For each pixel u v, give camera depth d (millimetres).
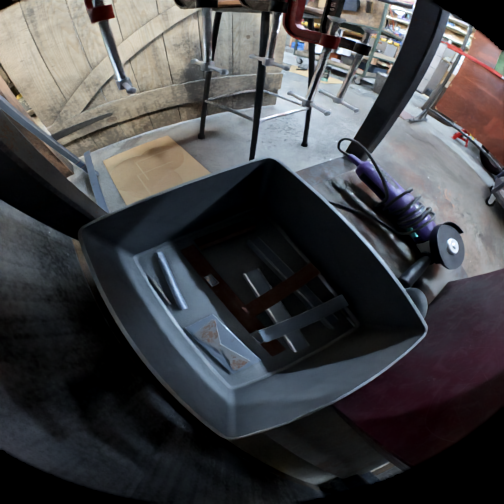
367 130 359
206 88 537
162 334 229
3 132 86
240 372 256
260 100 446
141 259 349
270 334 261
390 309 200
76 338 287
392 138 849
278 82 759
